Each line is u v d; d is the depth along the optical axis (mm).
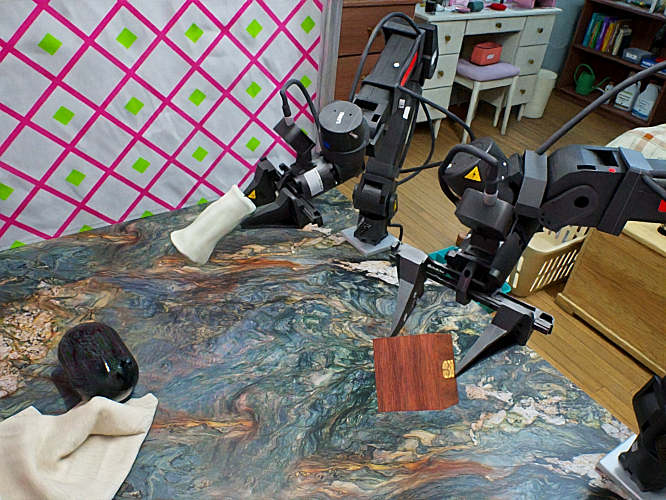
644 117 3944
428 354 463
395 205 1088
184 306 950
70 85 947
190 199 1201
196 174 1177
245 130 1189
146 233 1113
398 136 1034
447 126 3730
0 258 1009
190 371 835
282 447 743
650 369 1987
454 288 555
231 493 684
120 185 1094
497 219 474
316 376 850
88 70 950
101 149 1035
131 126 1044
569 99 4371
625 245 1967
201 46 1040
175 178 1154
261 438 752
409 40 940
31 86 913
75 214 1072
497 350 526
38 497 630
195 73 1060
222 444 739
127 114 1028
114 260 1034
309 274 1053
